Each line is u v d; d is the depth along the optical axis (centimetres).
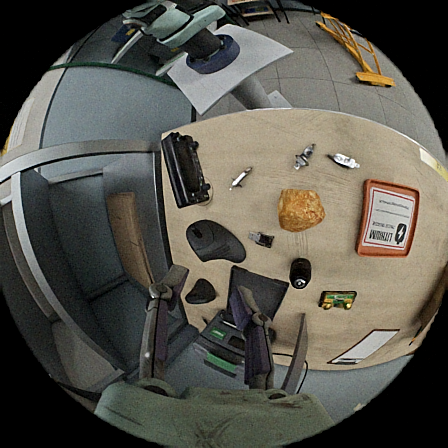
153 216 39.6
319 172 17.2
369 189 13.2
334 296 18.8
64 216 43.0
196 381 28.8
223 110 101.7
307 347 25.2
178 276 8.2
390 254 12.1
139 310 59.3
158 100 76.4
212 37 14.2
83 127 39.8
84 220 54.8
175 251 38.7
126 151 25.9
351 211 16.0
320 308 22.0
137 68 47.4
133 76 49.3
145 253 49.3
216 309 38.0
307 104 69.2
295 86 66.9
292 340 27.7
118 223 51.9
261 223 24.2
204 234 25.6
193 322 49.2
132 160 39.0
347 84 42.5
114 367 23.9
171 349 38.1
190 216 31.9
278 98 76.7
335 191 16.7
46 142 21.7
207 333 28.1
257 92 42.5
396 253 11.3
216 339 26.6
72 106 26.4
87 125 41.5
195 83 30.3
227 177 24.9
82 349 22.7
